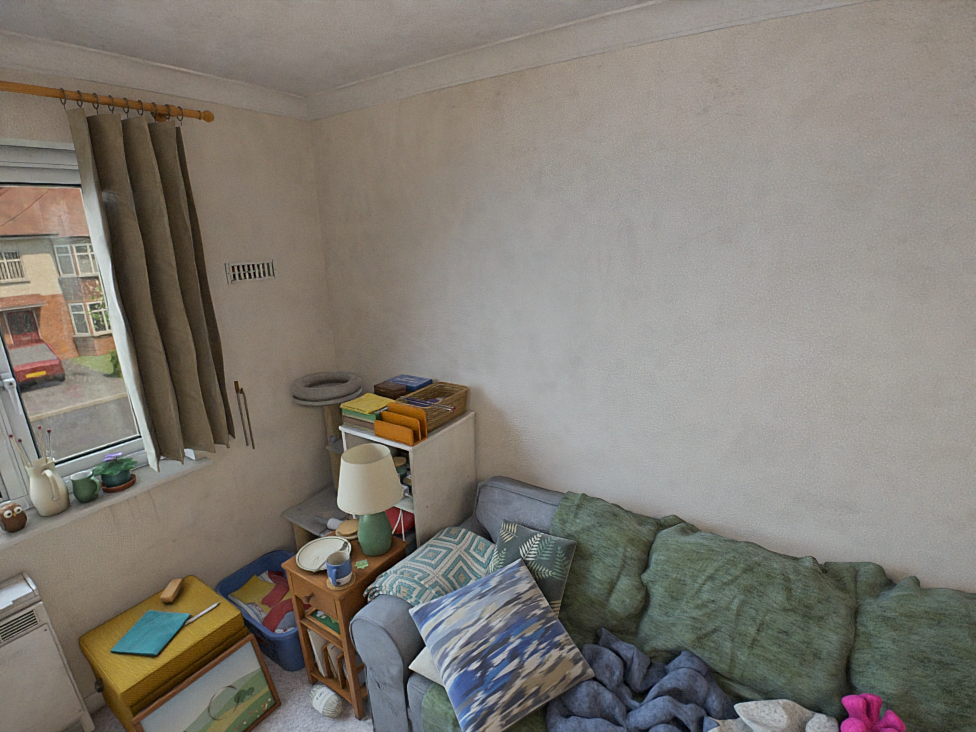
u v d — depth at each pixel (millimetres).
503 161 1745
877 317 1257
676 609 1396
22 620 1403
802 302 1347
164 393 1718
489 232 1854
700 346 1533
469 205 1872
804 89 1217
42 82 1403
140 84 1627
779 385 1434
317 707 1725
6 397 1549
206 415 1835
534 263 1782
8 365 1544
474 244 1905
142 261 1583
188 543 2005
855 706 1048
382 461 1639
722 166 1370
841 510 1422
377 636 1452
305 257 2323
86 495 1647
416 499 1831
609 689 1281
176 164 1631
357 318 2393
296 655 1893
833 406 1368
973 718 1022
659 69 1392
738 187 1361
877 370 1287
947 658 1068
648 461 1733
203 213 1887
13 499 1585
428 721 1345
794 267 1336
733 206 1381
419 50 1619
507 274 1858
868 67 1134
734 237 1400
